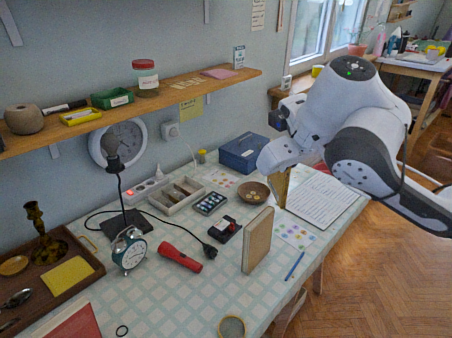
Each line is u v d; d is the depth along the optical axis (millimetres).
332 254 2014
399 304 1723
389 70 2799
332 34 2247
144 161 1333
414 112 3219
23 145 758
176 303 877
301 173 1455
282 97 1798
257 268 983
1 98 868
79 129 846
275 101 1922
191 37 1280
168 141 1395
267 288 923
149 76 1019
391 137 473
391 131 477
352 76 476
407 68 2700
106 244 1059
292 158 637
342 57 505
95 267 972
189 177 1337
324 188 1345
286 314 1382
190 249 1044
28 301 873
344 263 1954
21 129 782
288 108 624
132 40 1091
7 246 1033
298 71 2124
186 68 1319
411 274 1895
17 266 967
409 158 3085
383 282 1841
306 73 2146
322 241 1089
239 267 985
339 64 492
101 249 1040
